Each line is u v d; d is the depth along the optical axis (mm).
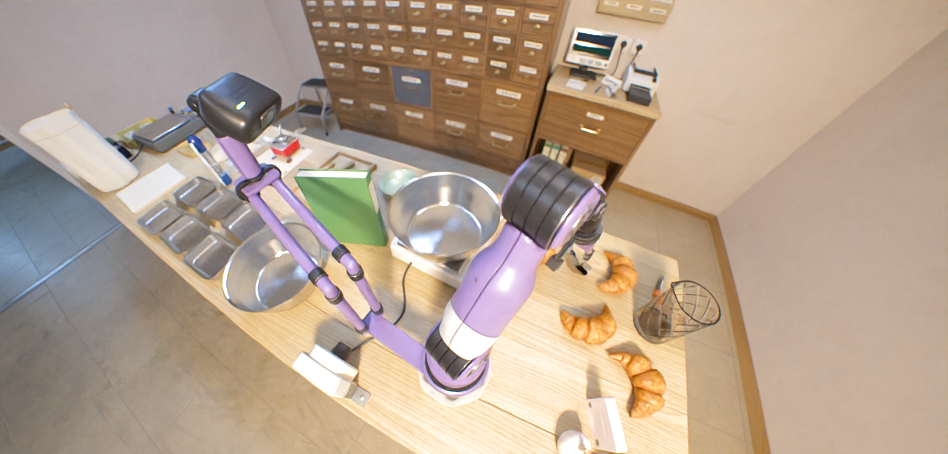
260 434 1072
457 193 664
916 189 752
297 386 1209
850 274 879
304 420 1117
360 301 600
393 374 502
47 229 1875
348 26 1733
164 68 1776
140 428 1053
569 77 1470
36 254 1703
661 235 1789
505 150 1979
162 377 1199
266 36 2379
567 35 1484
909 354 657
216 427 1078
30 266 1630
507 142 1918
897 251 759
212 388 1181
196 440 1040
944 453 534
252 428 1085
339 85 2210
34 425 1027
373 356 524
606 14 1313
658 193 1942
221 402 1144
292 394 1185
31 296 1471
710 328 1352
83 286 1527
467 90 1744
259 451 1031
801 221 1148
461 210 671
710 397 1134
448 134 2114
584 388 478
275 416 1121
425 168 2237
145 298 1481
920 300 670
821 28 939
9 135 1220
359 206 571
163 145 1006
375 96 2137
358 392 478
